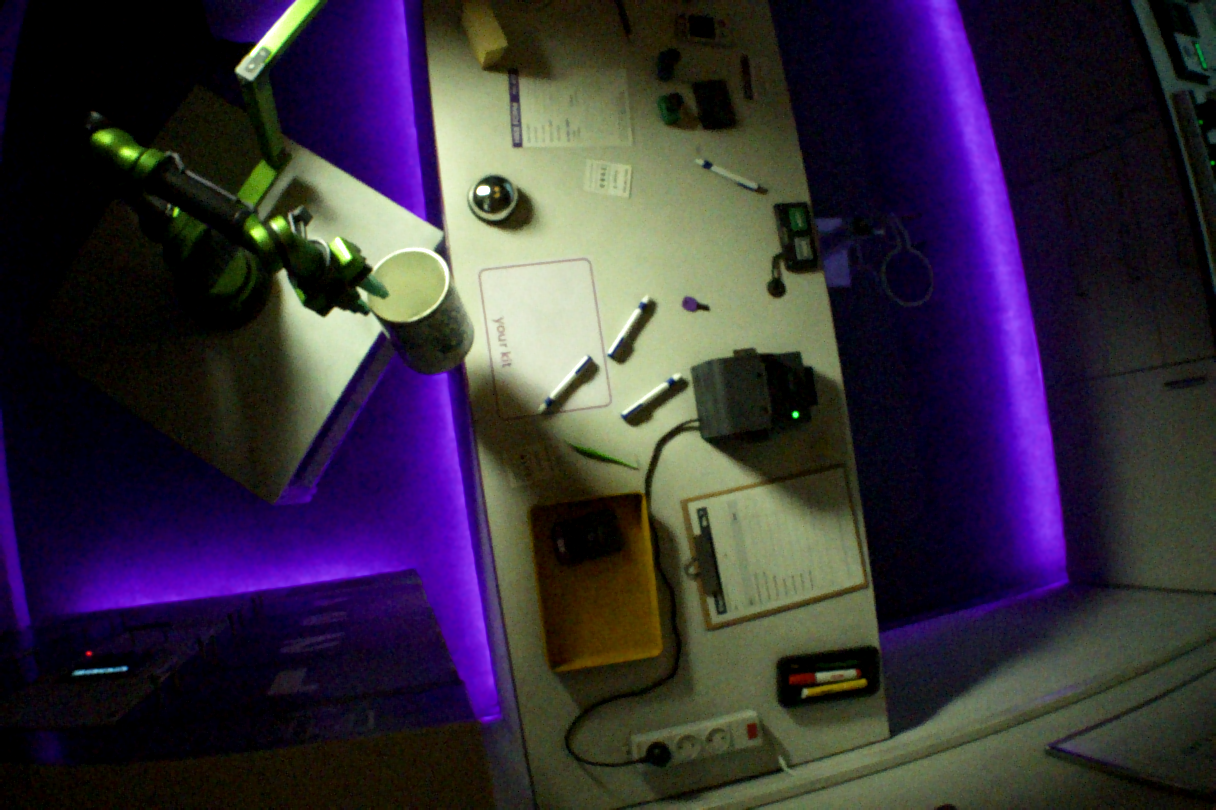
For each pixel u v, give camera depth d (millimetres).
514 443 1570
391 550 2403
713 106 1682
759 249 1692
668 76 1659
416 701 835
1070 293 2568
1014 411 2844
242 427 1595
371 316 1660
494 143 1600
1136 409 2357
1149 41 2019
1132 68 2113
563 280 1609
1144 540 2370
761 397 1555
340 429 2263
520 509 1564
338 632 1341
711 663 1616
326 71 2453
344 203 1663
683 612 1611
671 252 1655
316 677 1004
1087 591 2539
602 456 1593
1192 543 2174
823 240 2613
